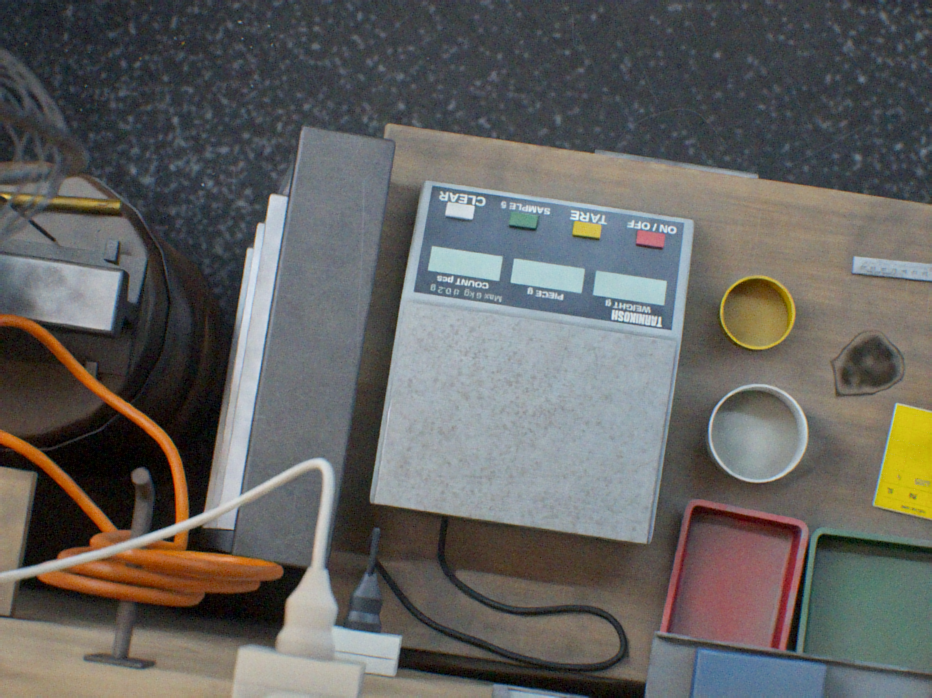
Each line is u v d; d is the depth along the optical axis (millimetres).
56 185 1237
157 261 2626
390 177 2189
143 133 3192
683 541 2209
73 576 1624
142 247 2602
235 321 2946
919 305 2260
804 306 2260
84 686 1341
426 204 2230
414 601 2234
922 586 2232
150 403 2758
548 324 2171
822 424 2249
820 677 1857
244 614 3129
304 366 2162
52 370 2588
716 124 3190
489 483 2158
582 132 3189
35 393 2586
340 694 1349
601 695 2323
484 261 2204
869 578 2233
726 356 2256
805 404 2251
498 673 2498
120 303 2453
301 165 2175
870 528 2240
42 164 1315
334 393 2164
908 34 3201
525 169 2274
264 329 2447
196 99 3196
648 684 1889
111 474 3121
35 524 3141
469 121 3191
